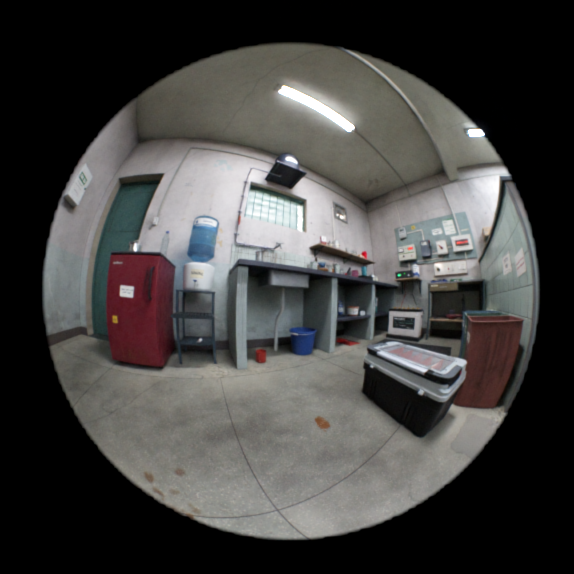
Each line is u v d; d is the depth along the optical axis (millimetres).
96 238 644
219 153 1390
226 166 1461
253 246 1661
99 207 546
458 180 931
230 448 316
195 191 1296
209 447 290
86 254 527
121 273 588
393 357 545
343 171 2120
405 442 256
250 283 1634
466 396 242
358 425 449
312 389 811
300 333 1418
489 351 204
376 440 329
